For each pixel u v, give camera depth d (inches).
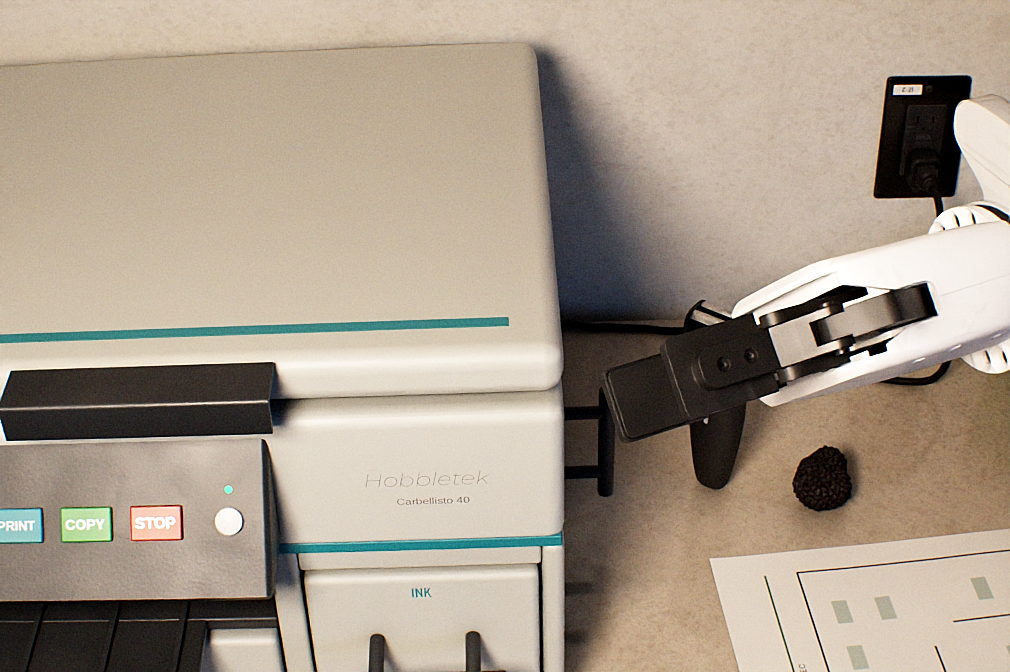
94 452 36.19
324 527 37.88
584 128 52.53
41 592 36.01
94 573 36.03
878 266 24.80
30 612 40.14
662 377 26.91
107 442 36.21
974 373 53.26
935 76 51.46
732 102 52.07
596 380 53.48
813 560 46.42
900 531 47.33
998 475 49.16
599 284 56.22
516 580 38.89
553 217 54.54
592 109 52.12
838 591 45.40
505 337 35.65
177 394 34.31
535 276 37.51
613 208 54.38
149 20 49.81
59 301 37.21
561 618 39.96
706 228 54.94
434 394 36.51
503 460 36.76
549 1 49.82
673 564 46.54
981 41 50.86
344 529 37.93
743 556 46.67
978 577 45.59
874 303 23.61
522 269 37.76
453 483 37.14
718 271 56.00
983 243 25.57
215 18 49.85
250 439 36.22
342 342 35.65
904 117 52.26
